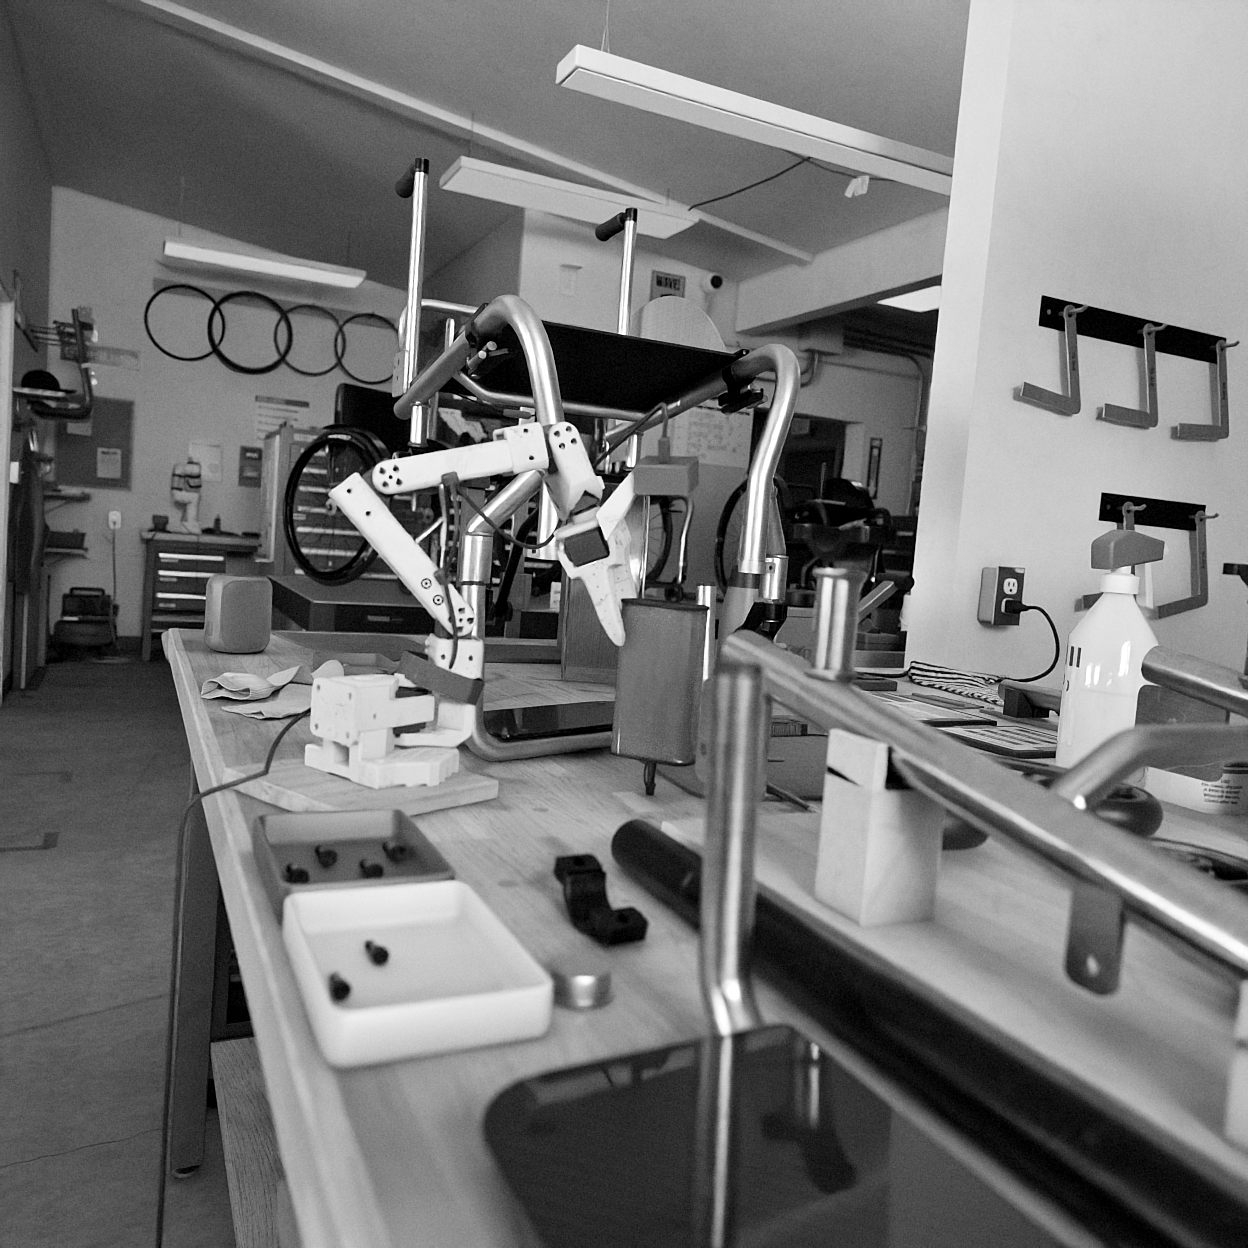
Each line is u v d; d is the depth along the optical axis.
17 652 5.745
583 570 0.800
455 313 1.717
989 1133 0.353
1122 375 2.173
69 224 7.263
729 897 0.399
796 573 9.382
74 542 7.021
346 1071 0.380
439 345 7.382
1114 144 2.097
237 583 1.429
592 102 4.465
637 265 6.188
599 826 0.726
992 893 0.589
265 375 7.907
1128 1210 0.304
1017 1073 0.355
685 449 6.431
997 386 2.028
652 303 1.736
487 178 4.728
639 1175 0.296
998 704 1.523
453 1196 0.315
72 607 7.499
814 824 0.708
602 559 0.797
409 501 5.336
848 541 0.567
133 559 7.639
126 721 5.171
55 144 6.368
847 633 0.581
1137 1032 0.425
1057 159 2.036
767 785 0.847
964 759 0.481
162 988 2.360
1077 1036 0.416
